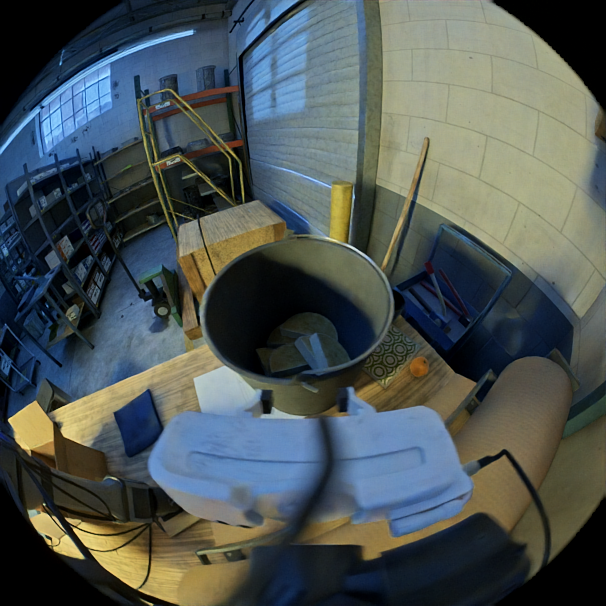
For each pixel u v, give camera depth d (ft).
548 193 1.064
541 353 1.721
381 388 1.550
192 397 1.510
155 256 8.369
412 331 1.902
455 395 1.119
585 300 0.935
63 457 0.465
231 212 5.743
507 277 1.723
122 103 4.720
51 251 3.386
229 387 1.588
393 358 1.713
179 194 10.901
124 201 8.948
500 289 1.859
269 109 5.256
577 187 0.621
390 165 3.150
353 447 0.358
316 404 1.124
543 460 0.281
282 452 0.353
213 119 8.705
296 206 6.616
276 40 2.852
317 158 4.521
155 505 0.650
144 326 5.560
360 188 3.651
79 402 1.260
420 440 0.346
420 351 1.749
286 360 1.504
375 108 2.502
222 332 1.171
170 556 0.500
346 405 0.564
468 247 2.548
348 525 0.498
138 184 8.723
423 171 2.645
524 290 1.869
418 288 2.844
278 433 0.402
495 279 2.287
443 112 1.731
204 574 0.246
